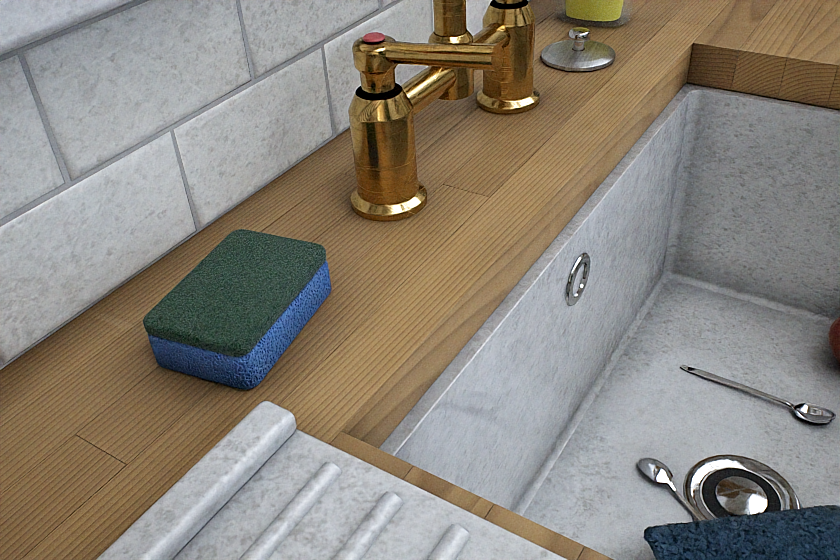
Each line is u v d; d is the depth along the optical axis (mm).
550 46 743
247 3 509
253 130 548
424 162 594
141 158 473
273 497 345
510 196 550
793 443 695
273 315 413
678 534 585
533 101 653
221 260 452
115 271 481
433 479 361
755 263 828
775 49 725
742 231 817
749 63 731
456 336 474
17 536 349
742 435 705
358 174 529
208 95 503
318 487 344
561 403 682
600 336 731
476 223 525
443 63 458
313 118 601
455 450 501
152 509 329
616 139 632
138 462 379
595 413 735
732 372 767
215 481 339
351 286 479
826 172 739
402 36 669
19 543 346
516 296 527
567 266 590
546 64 727
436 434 468
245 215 549
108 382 424
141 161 473
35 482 372
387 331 444
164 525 322
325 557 320
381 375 416
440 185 567
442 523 330
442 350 463
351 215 542
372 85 490
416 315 454
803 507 643
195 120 502
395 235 519
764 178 774
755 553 580
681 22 792
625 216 688
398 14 655
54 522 354
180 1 463
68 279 454
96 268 468
